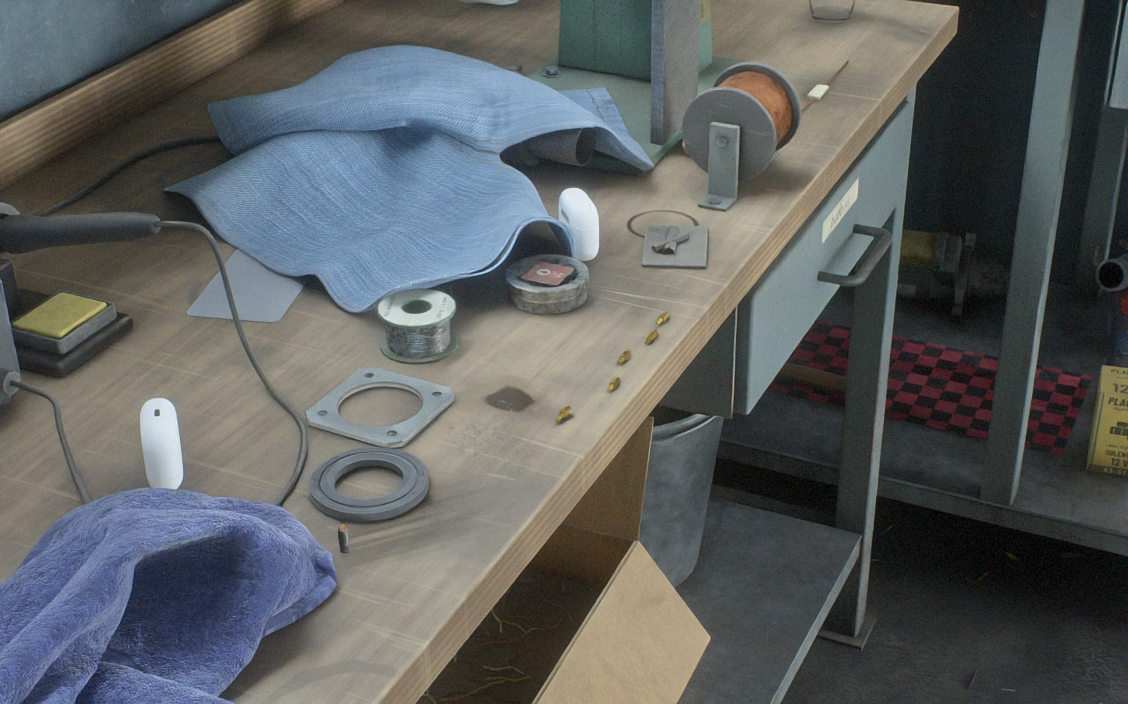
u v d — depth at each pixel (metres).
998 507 2.107
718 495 2.135
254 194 1.330
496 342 1.161
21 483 1.020
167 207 1.361
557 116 1.350
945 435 2.239
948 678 2.073
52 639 0.801
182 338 1.173
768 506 2.112
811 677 2.078
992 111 2.558
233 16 1.635
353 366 1.135
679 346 1.160
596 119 1.353
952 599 2.207
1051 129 1.845
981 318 2.515
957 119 2.588
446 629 0.903
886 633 2.149
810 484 2.442
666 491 1.851
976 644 2.128
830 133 1.474
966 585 2.232
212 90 1.587
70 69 1.475
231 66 1.643
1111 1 2.405
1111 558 2.278
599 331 1.172
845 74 1.598
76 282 1.249
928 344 2.448
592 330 1.174
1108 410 2.109
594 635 1.599
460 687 1.599
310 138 1.364
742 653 1.861
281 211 1.322
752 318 1.381
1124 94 1.782
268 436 1.061
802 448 2.216
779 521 2.075
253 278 1.250
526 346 1.156
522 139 1.350
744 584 1.968
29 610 0.856
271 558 0.859
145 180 1.408
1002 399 2.027
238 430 1.068
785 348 1.492
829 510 2.385
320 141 1.363
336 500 0.985
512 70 1.596
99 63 1.508
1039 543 2.310
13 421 1.081
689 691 1.808
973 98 2.561
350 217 1.328
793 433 2.248
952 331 2.482
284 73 1.624
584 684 1.559
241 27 1.651
